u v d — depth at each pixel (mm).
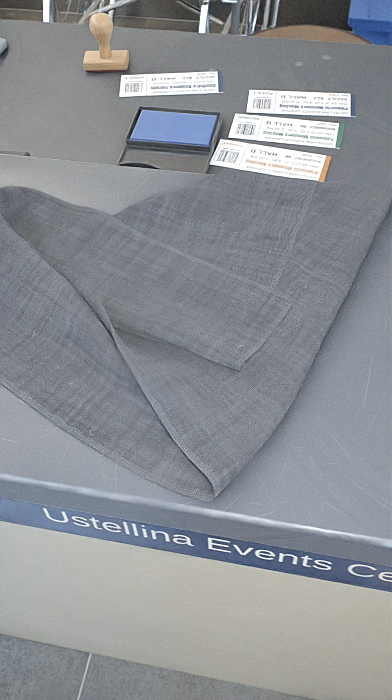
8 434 446
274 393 447
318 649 1074
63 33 1069
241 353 465
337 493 413
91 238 543
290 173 849
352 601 886
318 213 554
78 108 949
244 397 451
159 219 551
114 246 539
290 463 426
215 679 1358
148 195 579
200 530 429
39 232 555
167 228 549
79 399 459
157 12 2848
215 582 931
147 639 1228
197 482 419
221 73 985
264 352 474
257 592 929
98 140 905
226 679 1343
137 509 423
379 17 2182
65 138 910
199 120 898
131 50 1032
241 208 560
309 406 450
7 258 511
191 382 450
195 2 2784
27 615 1263
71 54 1032
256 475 422
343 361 470
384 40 2243
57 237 544
